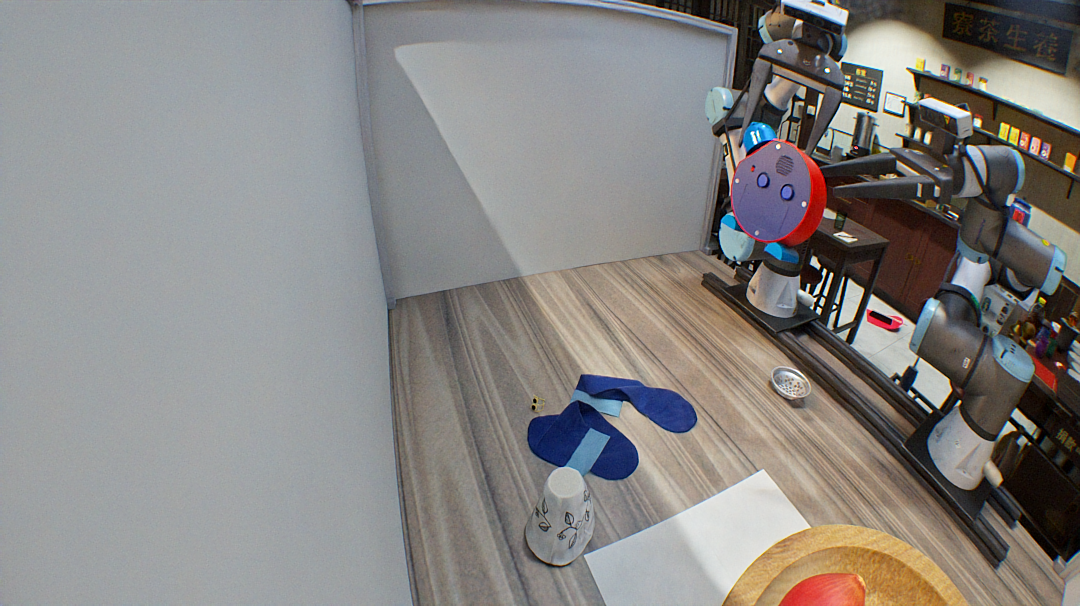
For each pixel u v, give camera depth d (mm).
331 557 177
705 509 470
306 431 188
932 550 362
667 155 959
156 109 70
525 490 498
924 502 427
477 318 821
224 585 78
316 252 269
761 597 248
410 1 595
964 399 411
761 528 441
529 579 402
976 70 1774
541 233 939
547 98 789
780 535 429
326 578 161
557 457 540
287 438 159
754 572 263
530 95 773
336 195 374
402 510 463
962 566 326
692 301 898
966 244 379
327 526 185
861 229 2083
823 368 651
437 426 581
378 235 777
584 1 691
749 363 715
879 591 244
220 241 116
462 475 513
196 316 96
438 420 591
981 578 299
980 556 325
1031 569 269
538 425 580
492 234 895
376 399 467
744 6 2784
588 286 941
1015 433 1300
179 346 84
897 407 588
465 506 475
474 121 759
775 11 496
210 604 69
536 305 867
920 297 2512
